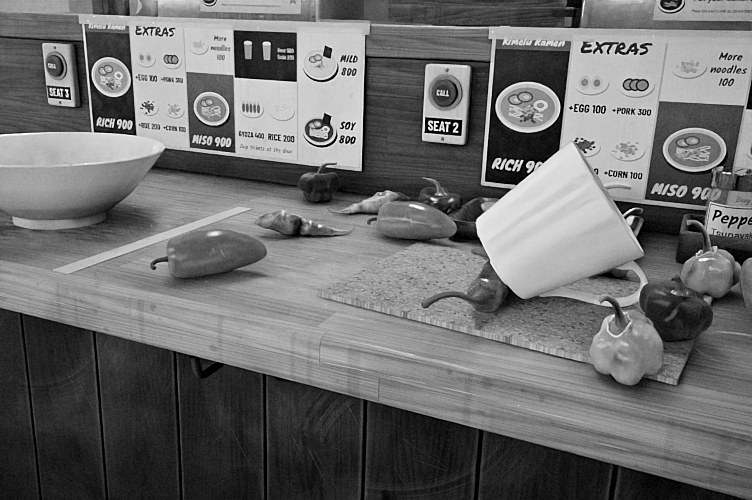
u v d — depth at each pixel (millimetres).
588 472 791
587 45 734
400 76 833
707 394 416
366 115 863
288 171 929
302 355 485
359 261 633
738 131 697
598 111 745
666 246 707
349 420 911
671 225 749
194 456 1045
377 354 461
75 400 1125
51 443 1175
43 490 1214
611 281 588
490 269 532
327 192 838
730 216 642
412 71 825
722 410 398
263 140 926
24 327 1133
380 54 833
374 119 860
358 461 921
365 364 465
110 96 1015
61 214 684
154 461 1083
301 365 487
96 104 1029
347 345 470
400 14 1892
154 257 627
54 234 685
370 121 863
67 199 665
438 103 800
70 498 1189
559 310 522
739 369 448
